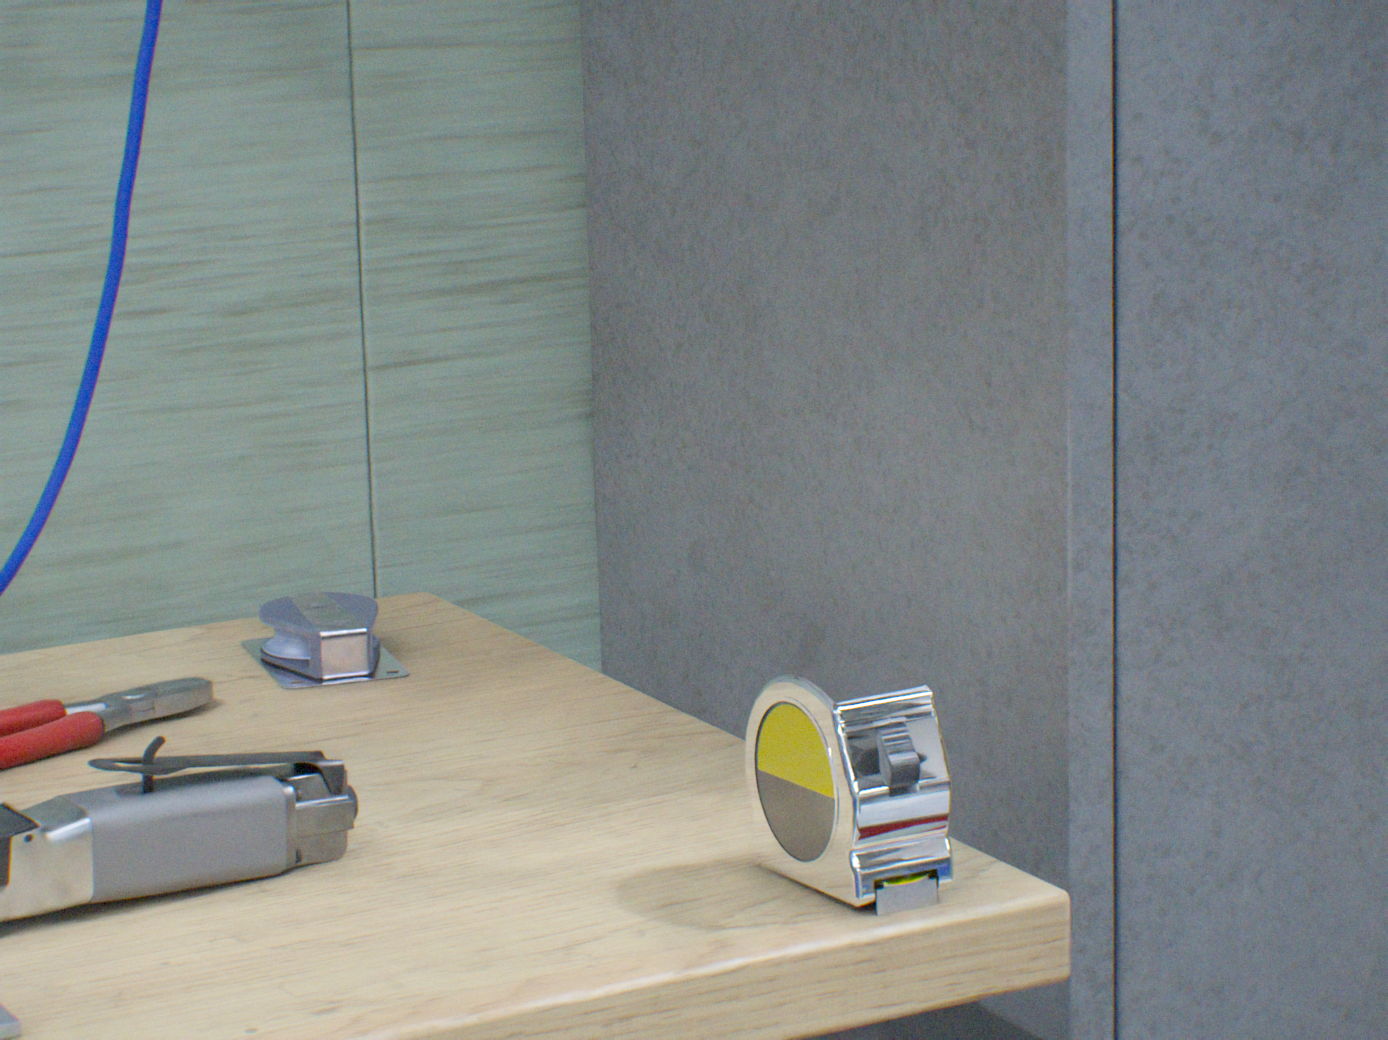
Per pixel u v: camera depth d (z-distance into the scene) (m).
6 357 1.936
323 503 2.034
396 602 2.022
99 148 1.939
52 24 1.915
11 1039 1.402
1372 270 1.736
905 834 1.512
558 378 2.085
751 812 1.646
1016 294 1.696
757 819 1.567
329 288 2.012
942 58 1.723
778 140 1.861
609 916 1.518
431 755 1.743
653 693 2.055
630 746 1.748
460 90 2.026
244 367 1.998
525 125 2.048
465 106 2.029
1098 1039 1.744
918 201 1.757
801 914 1.514
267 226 1.989
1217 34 1.672
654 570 2.035
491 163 2.043
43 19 1.913
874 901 1.526
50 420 1.953
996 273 1.708
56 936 1.513
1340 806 1.785
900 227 1.773
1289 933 1.785
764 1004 1.473
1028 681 1.728
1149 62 1.658
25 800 1.693
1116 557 1.701
